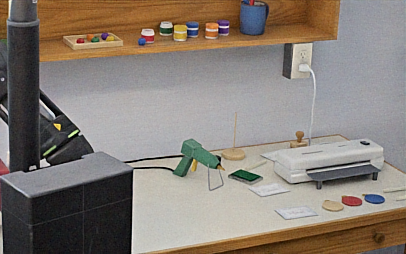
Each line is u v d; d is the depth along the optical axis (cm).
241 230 252.7
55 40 270.8
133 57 288.5
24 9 144.6
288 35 289.9
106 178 144.7
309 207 269.2
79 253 145.2
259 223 257.5
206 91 303.6
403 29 331.2
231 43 278.4
